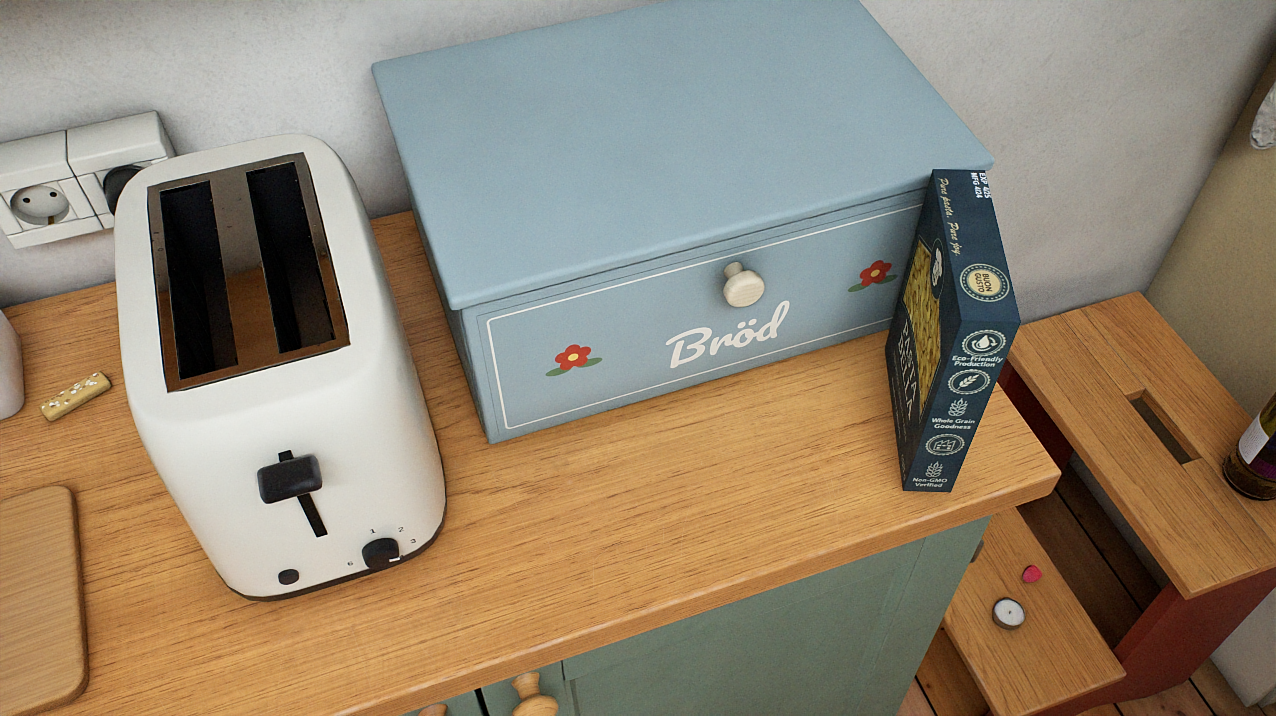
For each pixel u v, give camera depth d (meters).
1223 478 1.268
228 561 0.679
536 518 0.768
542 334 0.725
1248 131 1.310
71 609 0.711
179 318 0.654
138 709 0.682
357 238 0.679
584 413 0.810
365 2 0.812
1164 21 1.138
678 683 0.927
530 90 0.798
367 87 0.867
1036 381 1.360
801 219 0.723
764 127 0.769
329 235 0.681
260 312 0.639
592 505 0.775
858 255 0.780
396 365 0.638
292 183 0.738
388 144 0.915
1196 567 1.194
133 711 0.681
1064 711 1.462
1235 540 1.216
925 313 0.725
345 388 0.608
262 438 0.603
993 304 0.641
